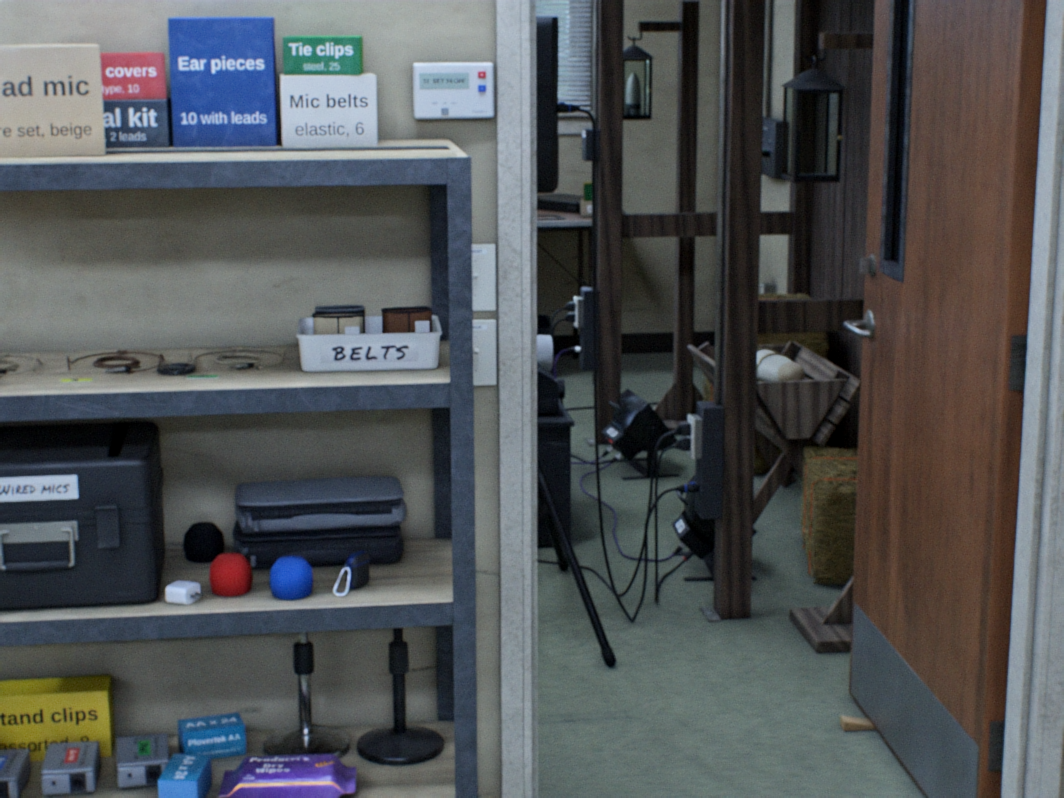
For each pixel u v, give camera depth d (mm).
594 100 6954
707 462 5076
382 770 3042
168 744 3150
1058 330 3257
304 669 3082
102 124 2695
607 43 6876
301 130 2883
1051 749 3426
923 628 3990
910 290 4021
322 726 3184
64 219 2988
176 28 2825
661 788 4080
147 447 2843
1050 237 3246
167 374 2820
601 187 6993
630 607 5293
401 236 3067
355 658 3219
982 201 3554
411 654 3231
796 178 4697
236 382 2765
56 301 3015
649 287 9019
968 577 3689
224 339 3065
